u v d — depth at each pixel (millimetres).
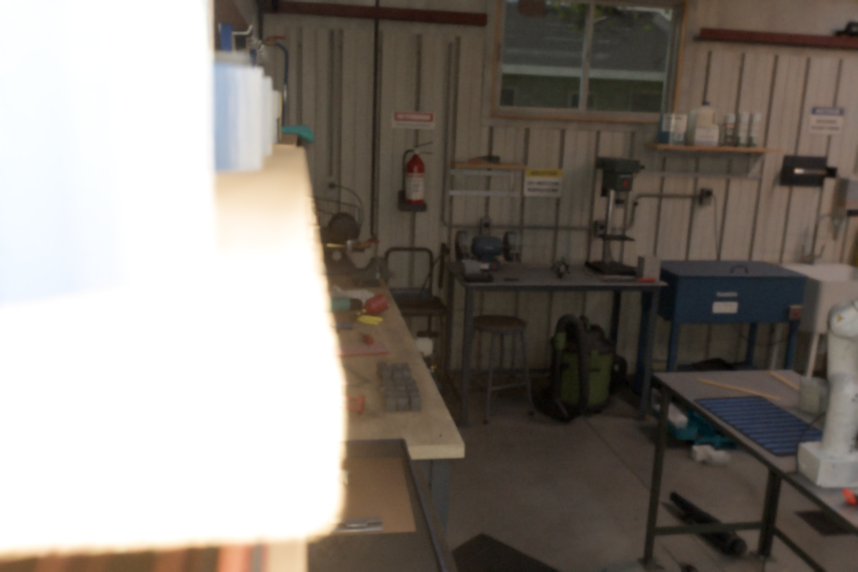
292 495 93
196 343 103
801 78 4872
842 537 3349
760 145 4924
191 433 89
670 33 4739
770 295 4537
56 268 115
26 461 86
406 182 4509
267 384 90
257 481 91
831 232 5149
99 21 115
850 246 5197
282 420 90
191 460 89
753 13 4737
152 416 88
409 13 4322
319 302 2515
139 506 90
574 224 4827
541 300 4903
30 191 110
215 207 240
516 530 3298
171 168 134
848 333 2019
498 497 3577
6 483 86
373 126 4441
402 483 1653
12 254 110
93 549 332
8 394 85
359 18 4360
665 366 4896
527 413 4607
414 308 4464
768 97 4862
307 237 192
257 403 89
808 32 4828
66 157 114
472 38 4472
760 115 4732
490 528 3306
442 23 4443
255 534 396
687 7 4642
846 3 4822
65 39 111
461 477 3760
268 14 4255
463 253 4497
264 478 91
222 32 1778
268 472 91
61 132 113
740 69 4809
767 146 4934
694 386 2826
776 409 2618
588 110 4758
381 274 3805
